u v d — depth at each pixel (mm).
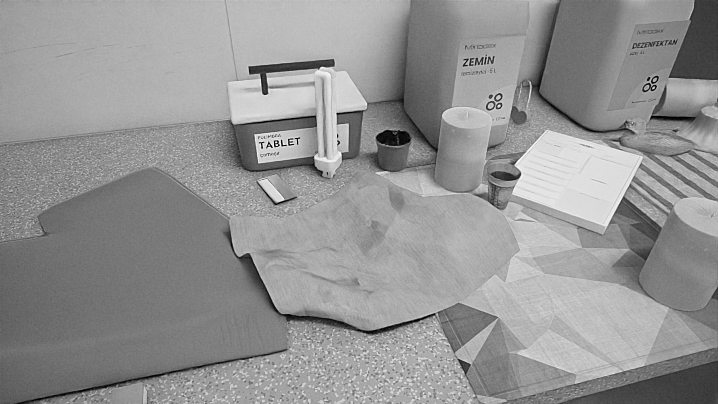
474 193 681
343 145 734
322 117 656
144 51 769
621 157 734
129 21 739
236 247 569
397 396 430
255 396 429
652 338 480
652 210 654
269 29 799
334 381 442
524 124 856
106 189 668
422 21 737
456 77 688
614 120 814
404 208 575
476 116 653
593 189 667
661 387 884
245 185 697
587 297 524
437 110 736
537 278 547
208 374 447
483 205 583
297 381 441
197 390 434
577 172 702
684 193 679
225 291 518
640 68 764
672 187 691
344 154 745
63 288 519
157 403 423
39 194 676
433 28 701
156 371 439
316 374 447
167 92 815
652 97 806
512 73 709
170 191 666
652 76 780
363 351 468
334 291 485
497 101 730
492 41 670
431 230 557
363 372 449
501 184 605
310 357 462
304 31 816
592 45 786
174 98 824
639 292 530
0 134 785
